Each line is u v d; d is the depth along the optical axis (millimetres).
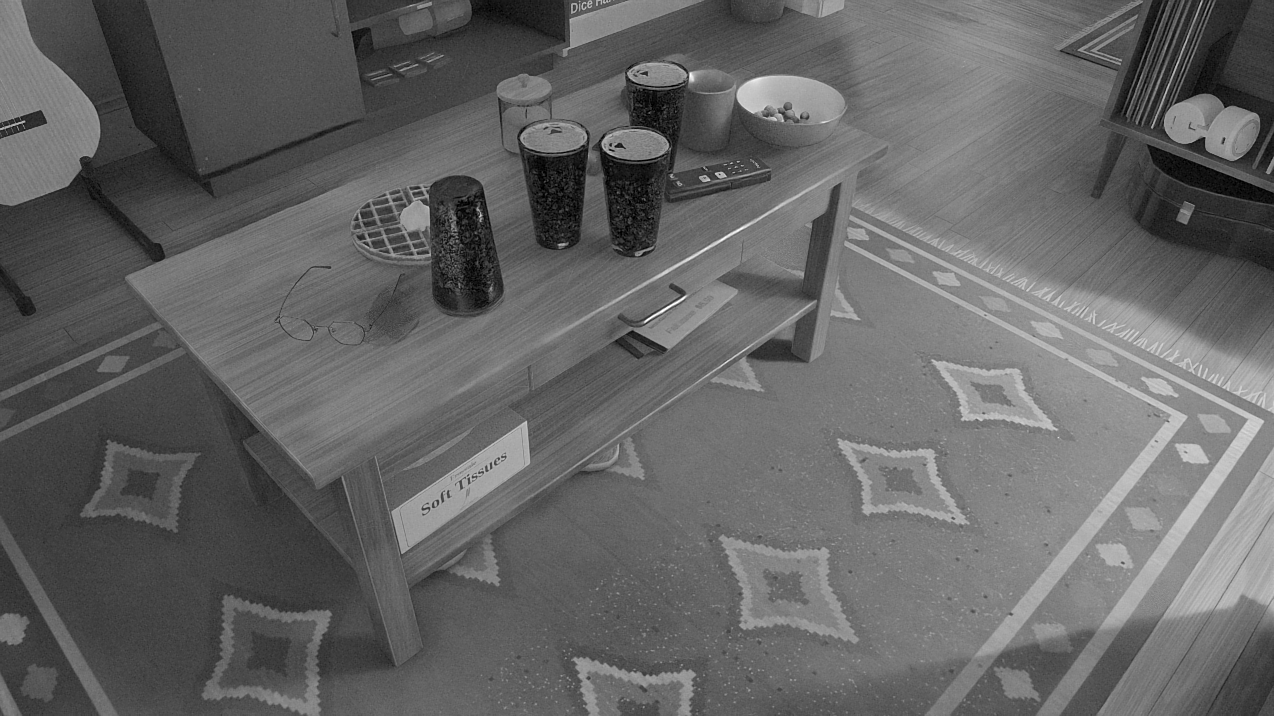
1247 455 1553
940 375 1688
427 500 1181
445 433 1088
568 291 1151
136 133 2217
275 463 1306
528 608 1305
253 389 1009
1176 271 1959
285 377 1024
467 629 1278
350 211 1276
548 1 2529
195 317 1099
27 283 1846
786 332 1771
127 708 1176
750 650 1263
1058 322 1812
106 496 1436
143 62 1923
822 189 1372
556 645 1262
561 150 1121
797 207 1419
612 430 1368
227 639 1256
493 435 1238
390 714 1182
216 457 1503
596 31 2778
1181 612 1323
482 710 1189
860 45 2806
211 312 1106
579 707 1196
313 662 1234
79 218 2024
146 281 1150
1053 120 2468
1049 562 1381
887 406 1625
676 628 1286
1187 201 1960
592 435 1360
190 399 1601
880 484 1490
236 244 1212
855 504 1458
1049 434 1581
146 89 1993
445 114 2414
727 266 1353
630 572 1354
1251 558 1397
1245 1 1995
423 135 2328
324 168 2200
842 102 1421
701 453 1533
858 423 1592
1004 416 1612
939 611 1314
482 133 1448
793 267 1929
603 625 1287
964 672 1243
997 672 1243
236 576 1332
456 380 1027
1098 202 2161
